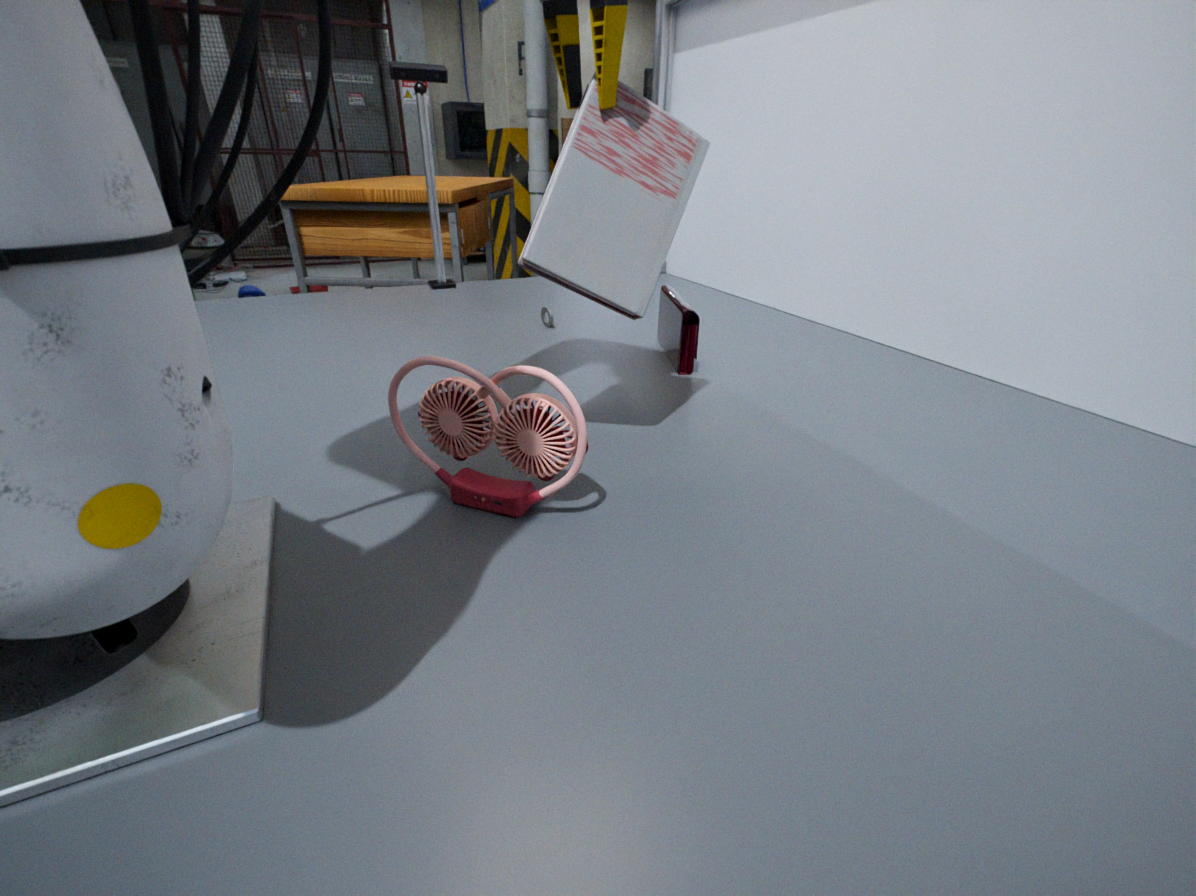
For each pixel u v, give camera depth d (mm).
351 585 443
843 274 1107
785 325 1166
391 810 292
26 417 163
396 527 513
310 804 294
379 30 5976
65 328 164
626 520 529
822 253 1144
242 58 241
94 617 199
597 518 531
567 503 553
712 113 1363
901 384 867
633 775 310
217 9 4723
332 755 318
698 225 1495
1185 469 638
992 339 878
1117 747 331
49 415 166
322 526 512
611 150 535
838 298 1129
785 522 530
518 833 283
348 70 6226
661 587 447
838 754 324
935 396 825
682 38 1412
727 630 407
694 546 495
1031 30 759
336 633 398
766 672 375
